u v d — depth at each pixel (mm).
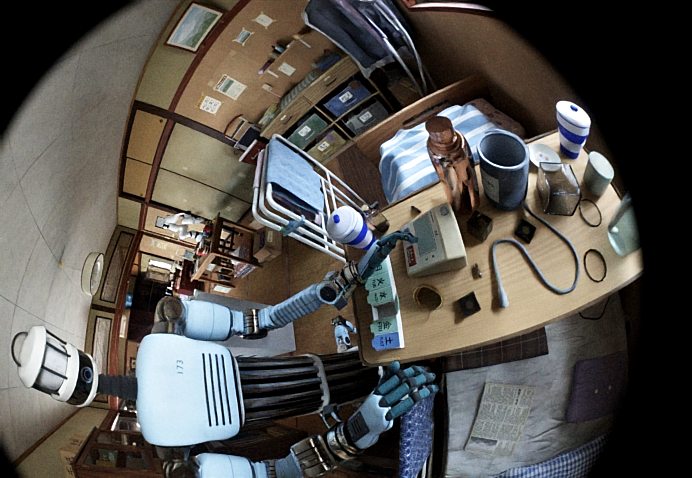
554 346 282
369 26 355
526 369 351
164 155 1903
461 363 491
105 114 724
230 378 478
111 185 1797
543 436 205
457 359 502
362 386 786
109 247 2661
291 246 2124
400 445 410
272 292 2212
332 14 367
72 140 516
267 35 765
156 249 3913
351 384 763
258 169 795
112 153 1339
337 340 1149
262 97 1472
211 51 815
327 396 674
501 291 252
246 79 1228
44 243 674
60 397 161
